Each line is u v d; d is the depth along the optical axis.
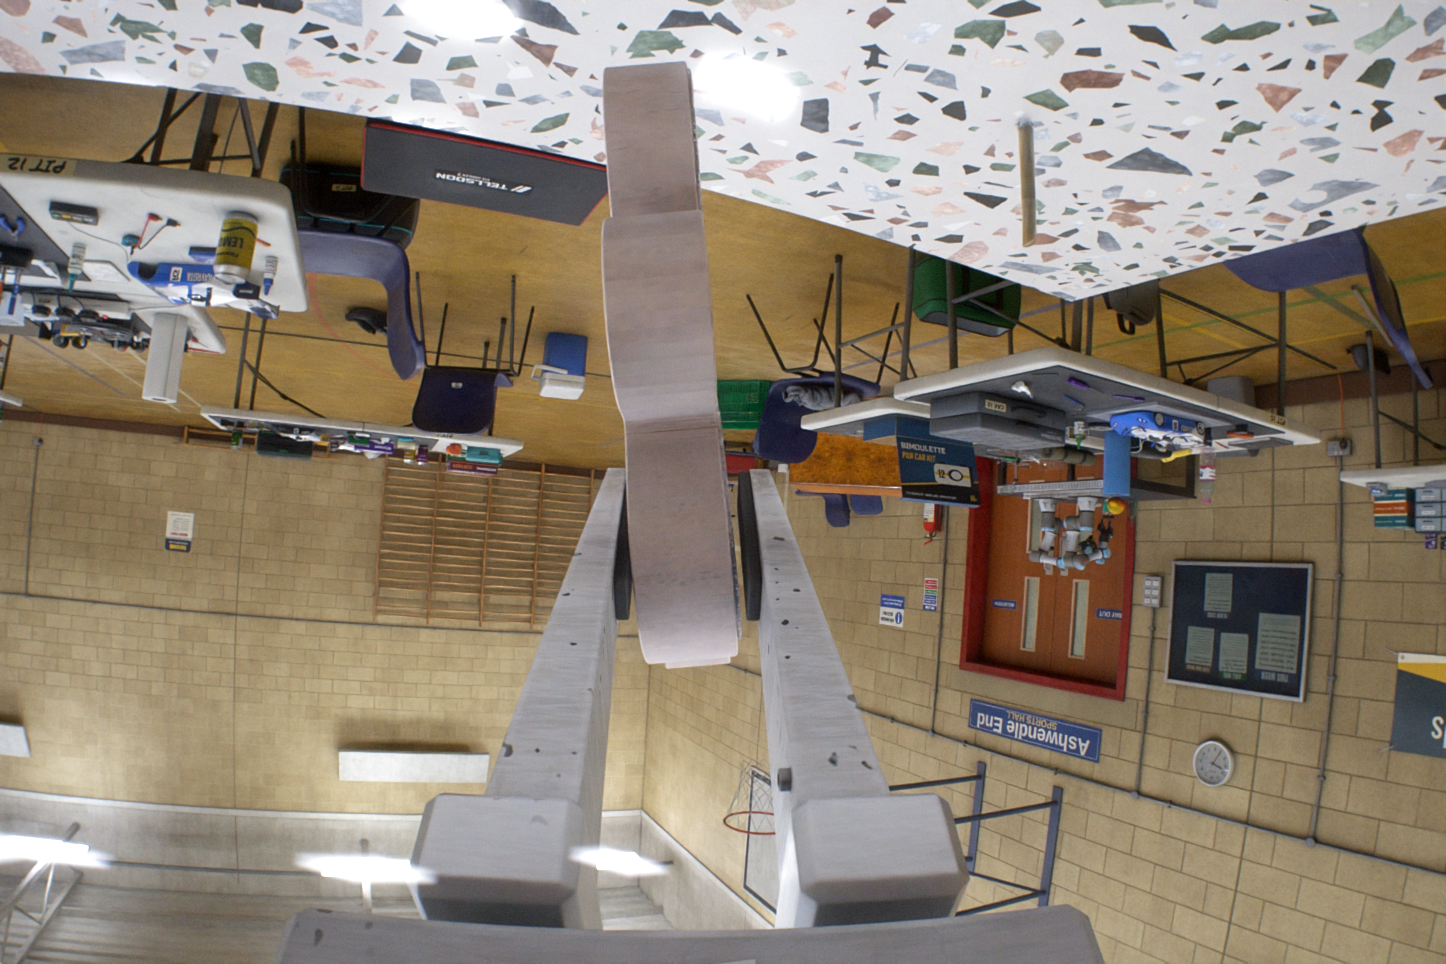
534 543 13.372
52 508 10.090
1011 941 0.058
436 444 4.733
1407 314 3.083
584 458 12.277
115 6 0.476
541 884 0.066
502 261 3.655
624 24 0.562
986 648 7.151
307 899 11.432
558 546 13.660
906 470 2.815
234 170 2.602
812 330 4.560
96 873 9.993
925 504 7.608
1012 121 0.659
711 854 11.406
